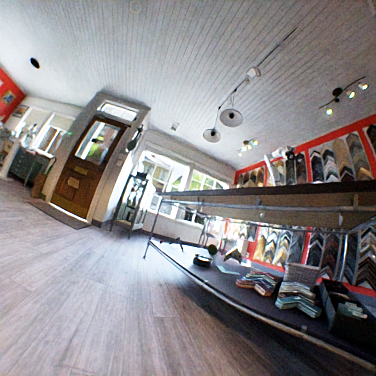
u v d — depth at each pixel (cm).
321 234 122.1
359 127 80.7
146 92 213.6
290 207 47.5
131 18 72.5
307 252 132.5
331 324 14.3
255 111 190.3
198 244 303.8
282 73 105.5
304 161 185.4
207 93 189.0
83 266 67.7
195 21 76.2
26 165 151.1
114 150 220.8
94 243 119.2
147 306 56.4
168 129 321.4
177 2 55.0
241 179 368.7
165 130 328.6
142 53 130.1
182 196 120.2
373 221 22.7
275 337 33.6
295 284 57.6
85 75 167.2
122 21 75.1
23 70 106.5
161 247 126.0
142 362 19.0
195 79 167.3
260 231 240.3
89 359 13.1
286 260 160.6
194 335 39.5
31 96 198.5
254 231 255.8
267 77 122.5
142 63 149.0
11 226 44.6
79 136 198.1
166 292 79.8
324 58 55.6
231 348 30.5
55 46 85.2
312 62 68.7
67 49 98.6
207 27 81.6
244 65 119.8
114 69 160.3
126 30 89.2
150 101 236.6
